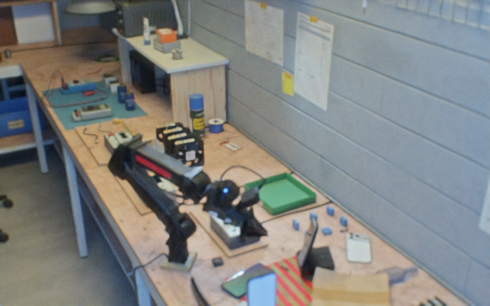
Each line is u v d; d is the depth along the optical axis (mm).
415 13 1507
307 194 2071
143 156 1586
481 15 1325
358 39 1737
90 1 3174
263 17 2216
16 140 3938
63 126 2671
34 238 3216
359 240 1801
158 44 2669
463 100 1425
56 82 3253
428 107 1538
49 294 2782
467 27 1367
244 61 2441
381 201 1805
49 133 4041
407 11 1531
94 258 3042
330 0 1821
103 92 3089
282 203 2021
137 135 1640
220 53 2639
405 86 1599
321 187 2104
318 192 2097
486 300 1498
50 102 2958
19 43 4001
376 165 1789
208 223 1894
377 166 1785
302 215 1956
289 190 2104
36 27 4013
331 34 1850
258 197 1531
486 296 1495
